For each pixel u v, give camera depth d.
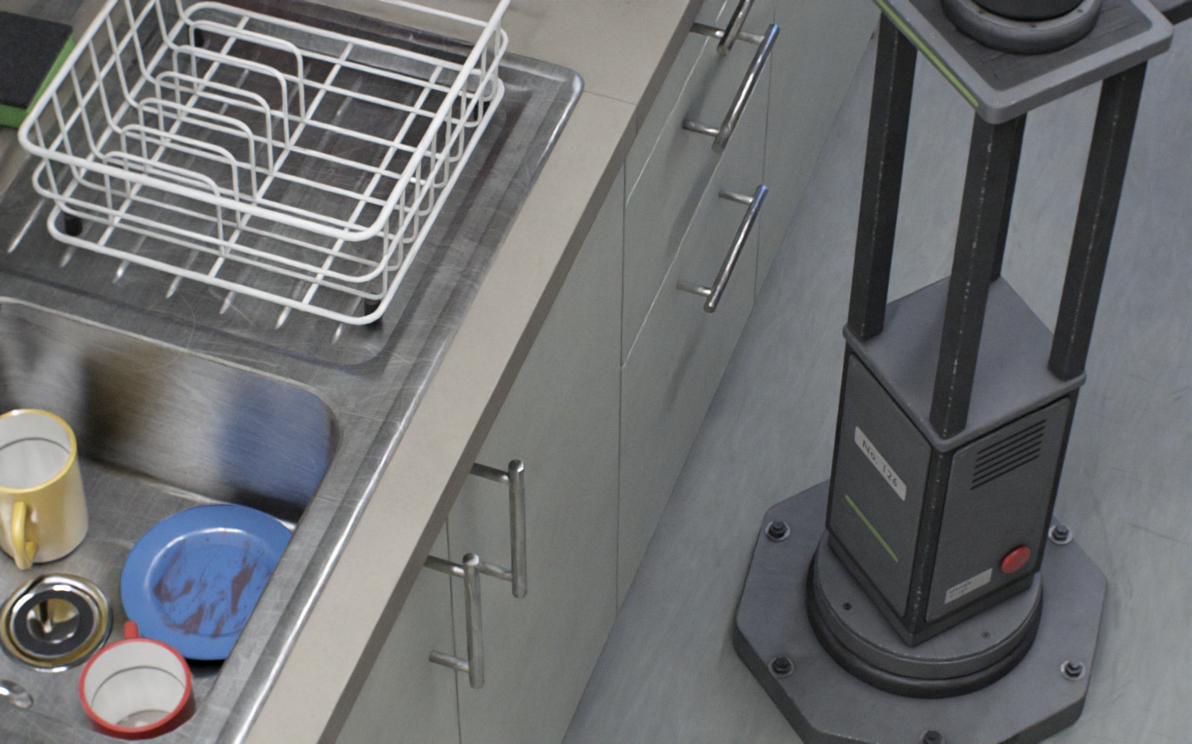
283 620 1.962
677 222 2.686
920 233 3.414
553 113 2.272
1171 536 3.132
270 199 2.221
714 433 3.219
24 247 2.188
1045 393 2.666
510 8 2.354
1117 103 2.389
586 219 2.226
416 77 2.308
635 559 2.946
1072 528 3.138
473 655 2.207
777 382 3.267
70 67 2.138
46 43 2.277
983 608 2.926
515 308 2.147
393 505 2.029
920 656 2.897
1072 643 2.985
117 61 2.216
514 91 2.289
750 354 3.293
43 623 2.150
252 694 1.922
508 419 2.273
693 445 3.208
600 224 2.391
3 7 2.353
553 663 2.697
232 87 2.295
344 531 2.010
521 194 2.216
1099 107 2.417
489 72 2.202
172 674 2.050
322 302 2.155
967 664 2.910
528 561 2.478
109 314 2.137
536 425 2.369
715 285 2.758
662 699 2.993
